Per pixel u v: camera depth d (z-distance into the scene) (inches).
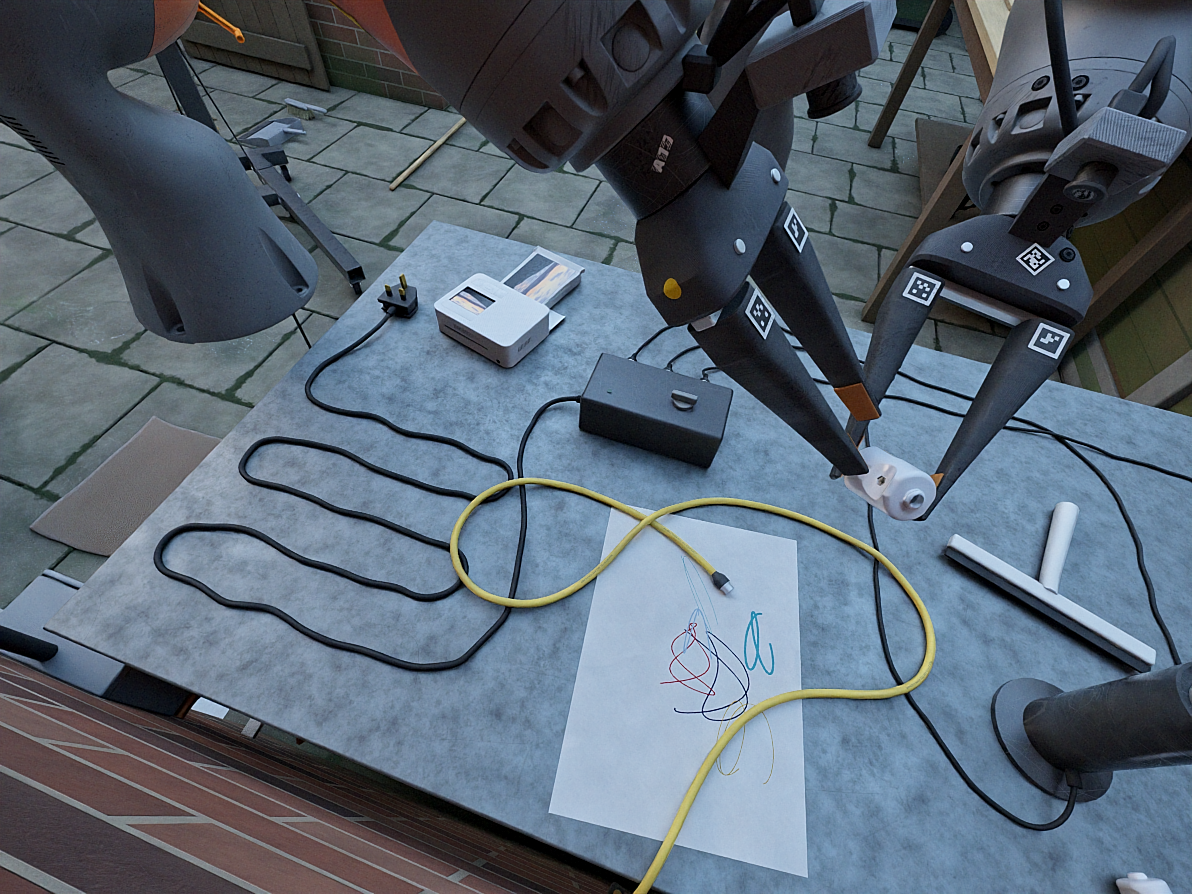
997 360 12.25
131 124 21.06
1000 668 20.22
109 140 20.63
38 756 9.99
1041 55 11.57
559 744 17.75
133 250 24.26
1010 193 11.94
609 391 23.95
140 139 21.37
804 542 22.86
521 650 19.45
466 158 102.95
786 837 16.64
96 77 19.73
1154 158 9.12
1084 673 20.31
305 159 98.75
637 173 7.82
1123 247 73.45
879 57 152.70
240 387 65.76
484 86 6.64
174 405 63.51
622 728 18.15
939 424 27.44
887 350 12.15
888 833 16.89
